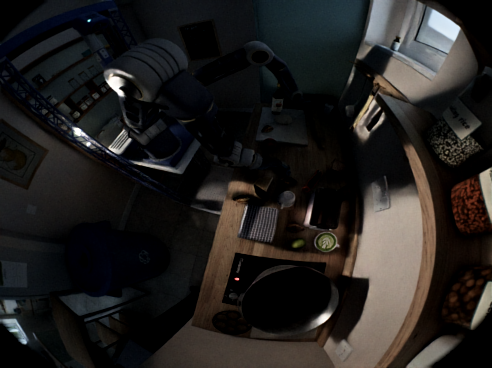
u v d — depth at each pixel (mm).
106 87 934
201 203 1502
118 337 542
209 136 314
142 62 118
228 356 242
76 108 742
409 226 271
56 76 410
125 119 324
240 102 2187
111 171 1401
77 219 998
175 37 1083
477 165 85
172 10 673
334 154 788
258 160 455
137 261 929
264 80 862
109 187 1400
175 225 1597
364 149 594
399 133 186
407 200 304
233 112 2398
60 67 432
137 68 118
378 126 471
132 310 1069
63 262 690
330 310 303
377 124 477
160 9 627
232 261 593
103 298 1121
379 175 469
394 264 269
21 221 429
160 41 119
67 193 899
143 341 293
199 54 1361
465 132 68
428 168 133
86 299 1070
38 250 473
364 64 435
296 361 200
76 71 596
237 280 545
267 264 568
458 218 79
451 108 81
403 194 326
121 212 1599
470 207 62
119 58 105
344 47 466
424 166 136
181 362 166
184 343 285
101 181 1285
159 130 473
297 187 723
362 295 323
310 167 766
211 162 1943
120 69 109
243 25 922
